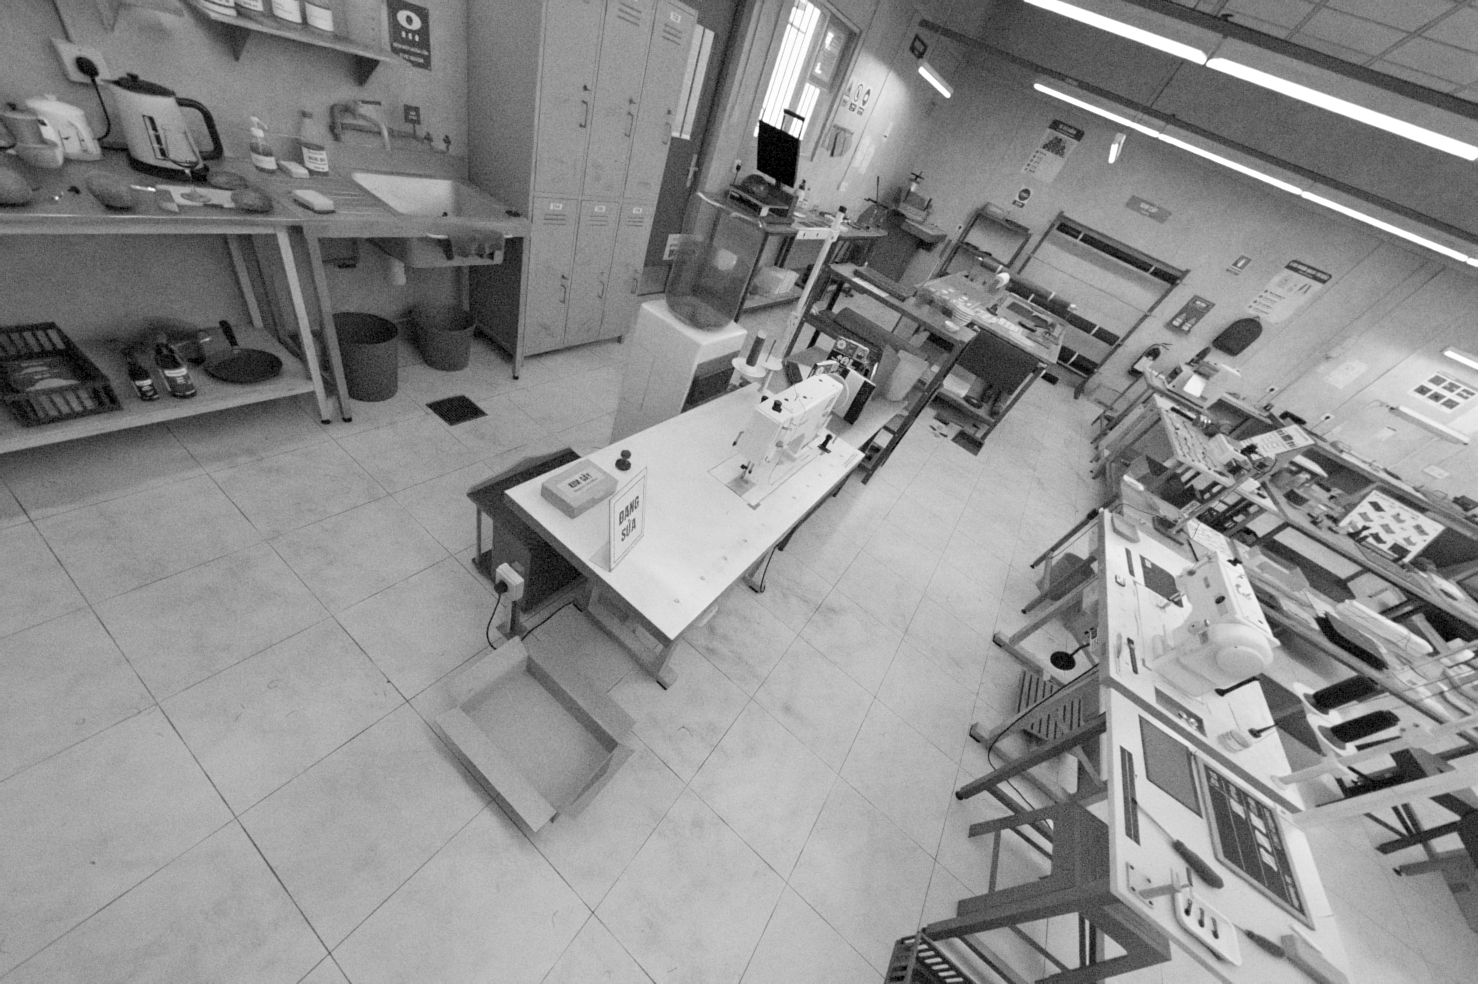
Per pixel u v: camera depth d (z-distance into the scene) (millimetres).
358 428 2149
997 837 1630
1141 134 5718
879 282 2813
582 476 1248
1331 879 2170
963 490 3646
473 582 1813
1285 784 1352
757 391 2007
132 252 1729
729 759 1665
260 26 1528
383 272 2405
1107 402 6687
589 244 2713
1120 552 2067
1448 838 2643
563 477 1224
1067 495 4228
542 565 1652
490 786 1388
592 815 1420
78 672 1268
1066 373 7050
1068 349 6649
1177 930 963
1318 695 1406
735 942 1323
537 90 2020
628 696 1703
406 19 1917
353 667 1485
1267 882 1108
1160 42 2536
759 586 2212
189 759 1221
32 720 1178
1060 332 4985
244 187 1606
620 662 1782
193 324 1971
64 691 1233
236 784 1217
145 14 1465
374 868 1193
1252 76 2424
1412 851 2475
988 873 1682
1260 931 1022
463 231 2037
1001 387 4051
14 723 1165
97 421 1538
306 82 1811
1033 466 4439
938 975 1403
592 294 2961
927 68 4426
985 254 6786
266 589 1559
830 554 2610
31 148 1238
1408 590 3007
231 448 1873
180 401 1690
